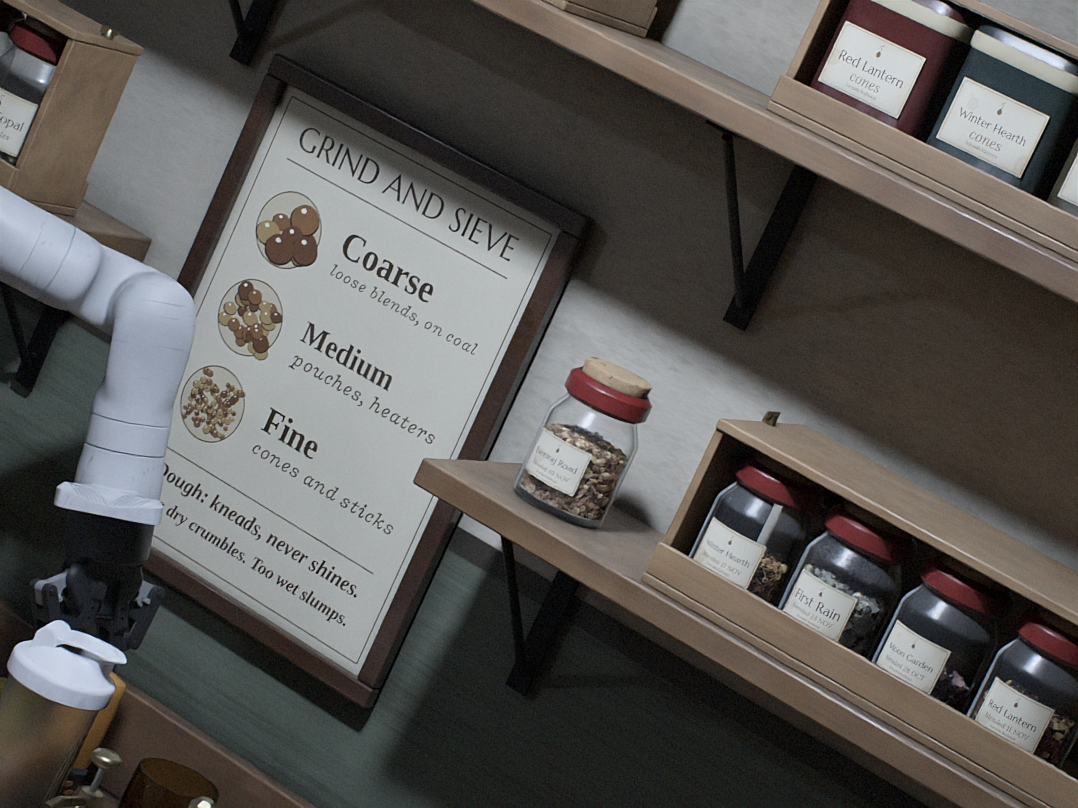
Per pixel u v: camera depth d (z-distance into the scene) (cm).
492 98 272.1
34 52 273.1
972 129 232.2
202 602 281.6
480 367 270.1
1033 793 225.9
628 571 242.3
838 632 235.0
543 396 268.5
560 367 267.9
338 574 276.1
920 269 252.6
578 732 265.5
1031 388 247.7
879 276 254.3
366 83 278.3
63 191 278.3
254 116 281.1
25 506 294.1
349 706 276.4
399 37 276.8
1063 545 246.0
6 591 294.8
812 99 237.2
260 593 279.9
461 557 271.6
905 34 235.2
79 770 267.7
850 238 255.6
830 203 256.6
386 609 273.6
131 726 284.3
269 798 276.9
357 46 278.9
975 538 237.1
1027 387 247.9
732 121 235.5
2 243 258.2
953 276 251.2
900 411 252.9
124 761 284.5
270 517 279.7
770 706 257.3
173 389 263.8
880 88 236.0
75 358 292.1
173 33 288.4
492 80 272.2
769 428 244.3
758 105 239.9
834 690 233.2
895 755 229.3
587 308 266.9
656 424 263.3
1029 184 230.5
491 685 269.7
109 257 265.3
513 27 271.4
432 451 272.0
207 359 283.6
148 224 288.9
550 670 267.0
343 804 276.3
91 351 291.2
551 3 246.6
